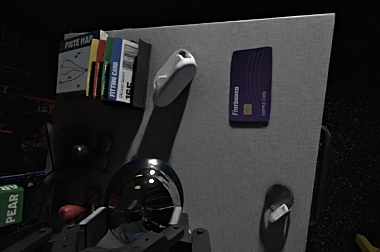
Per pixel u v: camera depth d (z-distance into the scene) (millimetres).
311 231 937
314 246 929
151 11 1435
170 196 197
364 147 875
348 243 877
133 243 125
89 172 399
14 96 835
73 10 1824
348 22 931
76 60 410
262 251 256
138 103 336
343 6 943
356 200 875
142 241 127
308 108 245
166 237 135
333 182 914
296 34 256
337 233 895
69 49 422
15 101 823
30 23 879
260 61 271
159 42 347
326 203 920
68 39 426
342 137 911
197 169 301
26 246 135
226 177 282
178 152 317
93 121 404
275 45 266
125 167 220
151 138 341
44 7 2031
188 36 323
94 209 373
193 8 1289
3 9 791
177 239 145
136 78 328
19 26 845
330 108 938
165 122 331
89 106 412
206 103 302
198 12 1272
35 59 918
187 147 311
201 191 296
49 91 1897
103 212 194
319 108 240
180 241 147
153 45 352
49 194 398
